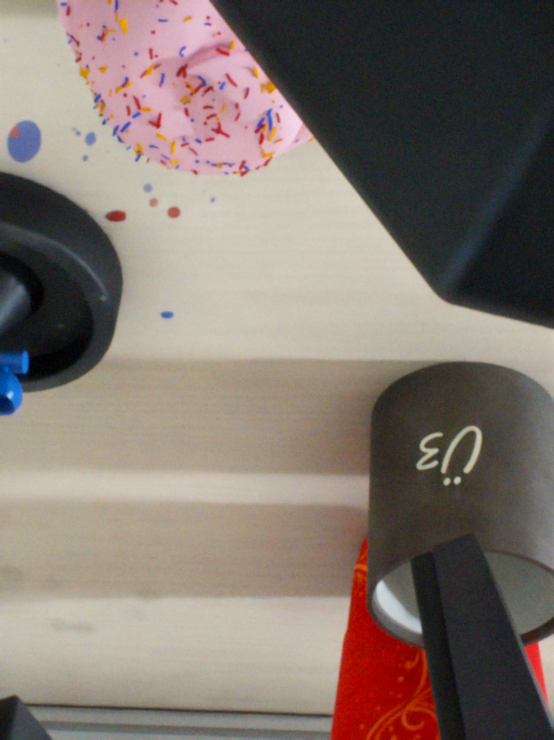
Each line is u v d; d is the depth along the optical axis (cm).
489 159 5.2
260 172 29.1
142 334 33.5
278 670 46.8
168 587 42.9
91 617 44.8
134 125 21.2
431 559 9.8
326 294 31.9
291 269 31.3
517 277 5.5
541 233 5.3
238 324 32.9
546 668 45.2
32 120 28.4
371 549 32.0
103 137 28.6
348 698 35.6
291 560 41.1
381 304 32.0
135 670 47.6
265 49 6.2
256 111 20.7
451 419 32.3
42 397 35.8
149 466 37.9
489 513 30.4
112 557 41.8
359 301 32.0
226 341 33.5
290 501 38.7
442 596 9.4
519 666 8.6
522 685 8.5
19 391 29.1
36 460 38.0
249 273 31.5
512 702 8.4
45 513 40.1
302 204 29.7
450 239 5.5
